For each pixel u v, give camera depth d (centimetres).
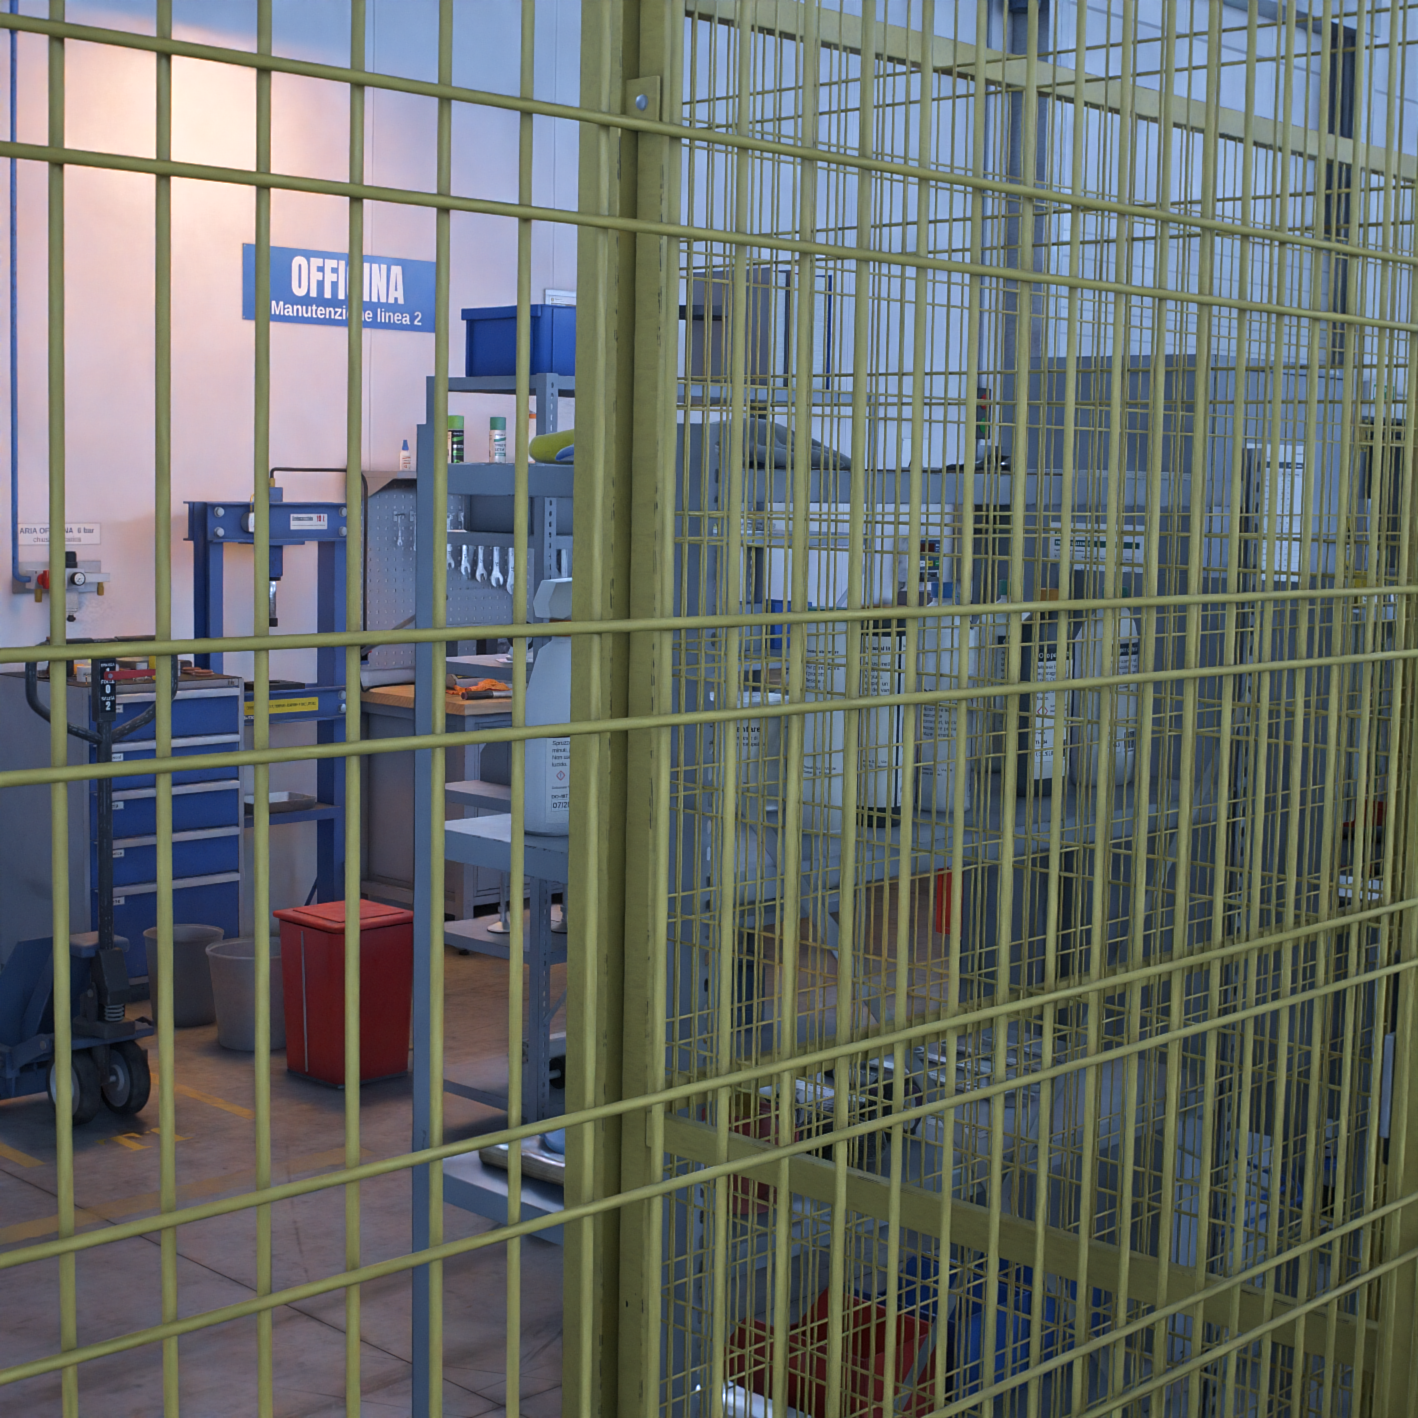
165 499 41.8
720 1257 54.6
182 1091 602.2
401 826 806.1
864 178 55.1
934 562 1039.9
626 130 181.8
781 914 601.8
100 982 563.5
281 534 754.9
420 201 45.1
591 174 183.8
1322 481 142.6
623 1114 189.8
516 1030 49.2
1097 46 152.8
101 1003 564.0
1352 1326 142.8
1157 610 311.0
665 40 179.1
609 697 186.0
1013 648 61.0
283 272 781.4
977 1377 274.5
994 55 217.0
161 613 42.0
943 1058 288.2
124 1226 42.2
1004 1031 62.1
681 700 184.4
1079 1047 242.0
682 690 184.2
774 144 52.2
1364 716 75.5
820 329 605.9
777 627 616.5
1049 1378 285.2
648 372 182.5
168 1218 42.9
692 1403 215.3
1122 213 62.5
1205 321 66.4
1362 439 1278.1
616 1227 191.7
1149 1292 153.6
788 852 55.2
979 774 287.8
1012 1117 264.6
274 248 777.9
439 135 45.8
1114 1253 155.5
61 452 40.2
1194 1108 276.9
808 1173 175.3
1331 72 1270.4
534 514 539.8
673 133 49.9
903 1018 58.9
